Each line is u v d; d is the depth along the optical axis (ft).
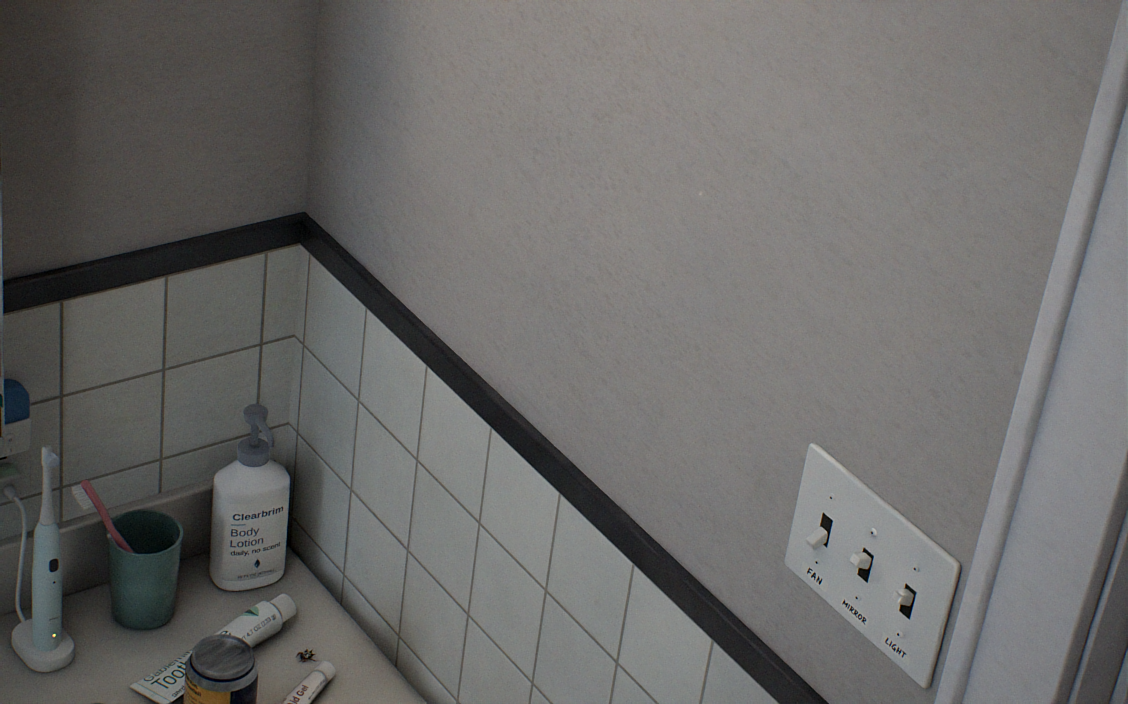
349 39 7.150
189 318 7.568
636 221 6.131
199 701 7.048
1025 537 5.112
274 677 7.607
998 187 5.005
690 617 6.283
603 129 6.157
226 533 7.793
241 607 7.876
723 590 6.196
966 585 5.273
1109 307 4.749
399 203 7.132
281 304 7.763
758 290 5.773
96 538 7.766
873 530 5.588
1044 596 5.106
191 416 7.789
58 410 7.453
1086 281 4.785
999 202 5.013
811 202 5.528
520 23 6.362
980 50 4.955
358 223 7.374
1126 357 4.743
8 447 7.255
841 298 5.519
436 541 7.383
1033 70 4.842
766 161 5.630
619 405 6.398
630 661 6.607
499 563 7.088
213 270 7.522
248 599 7.914
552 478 6.697
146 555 7.527
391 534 7.624
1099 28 4.669
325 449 7.874
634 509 6.457
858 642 5.772
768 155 5.619
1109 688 5.242
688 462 6.192
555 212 6.437
